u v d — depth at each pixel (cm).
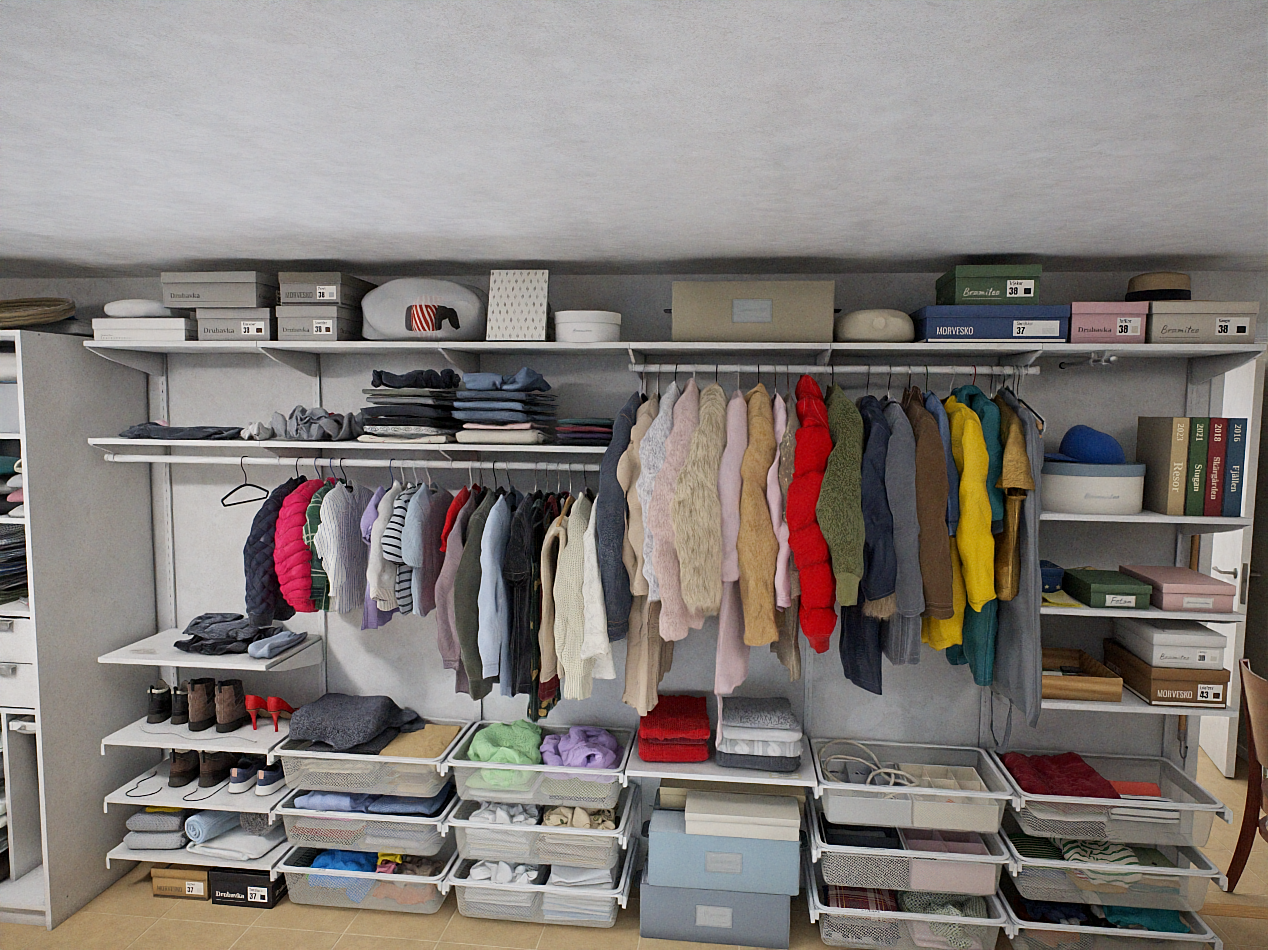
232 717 311.4
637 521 257.9
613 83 124.5
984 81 122.2
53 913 291.8
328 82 125.4
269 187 187.9
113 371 314.5
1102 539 298.7
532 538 279.2
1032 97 128.3
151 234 243.4
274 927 294.6
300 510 279.8
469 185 184.3
